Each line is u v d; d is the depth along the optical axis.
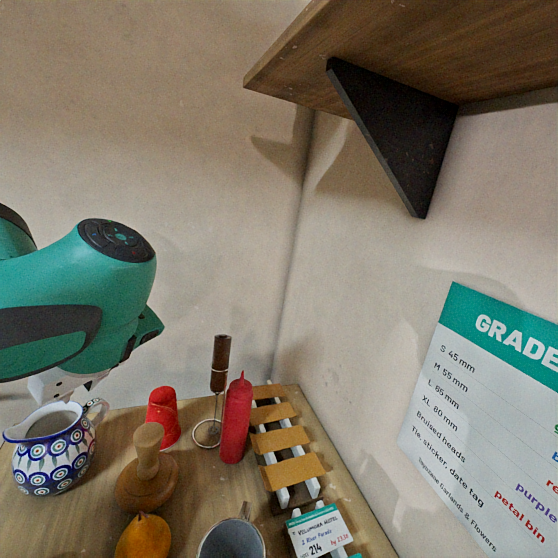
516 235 0.335
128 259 0.267
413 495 0.458
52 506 0.466
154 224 0.749
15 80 0.569
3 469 0.506
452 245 0.409
